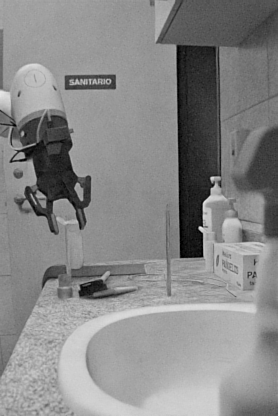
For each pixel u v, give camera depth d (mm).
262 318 315
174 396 825
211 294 1020
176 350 841
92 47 2279
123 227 2484
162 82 2377
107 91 2337
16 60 2223
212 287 1090
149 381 821
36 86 975
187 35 1315
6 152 2304
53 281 1195
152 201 2485
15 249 2403
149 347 824
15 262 2415
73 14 2227
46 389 542
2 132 1083
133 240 2506
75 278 1230
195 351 846
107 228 2470
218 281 1158
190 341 844
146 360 822
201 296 1003
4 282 2583
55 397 521
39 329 781
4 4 2153
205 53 2419
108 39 2285
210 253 1274
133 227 2493
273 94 1178
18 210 2370
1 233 2530
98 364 714
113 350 768
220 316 839
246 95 1382
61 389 522
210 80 2452
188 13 1131
